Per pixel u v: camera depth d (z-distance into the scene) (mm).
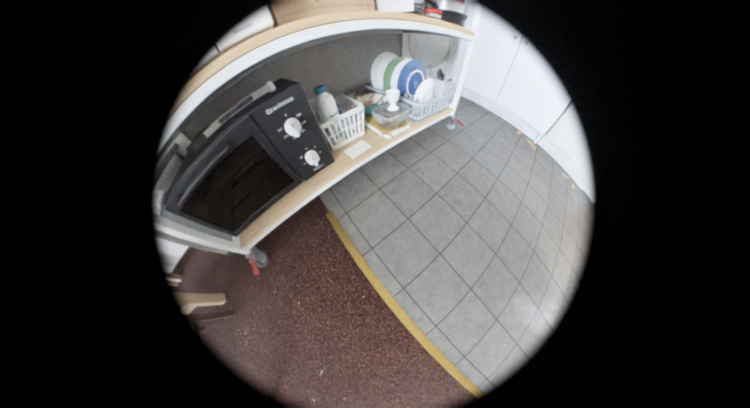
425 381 202
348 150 442
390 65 410
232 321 297
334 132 405
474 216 429
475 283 327
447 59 721
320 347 280
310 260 419
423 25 172
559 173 454
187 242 241
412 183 520
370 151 430
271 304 347
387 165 574
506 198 441
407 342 277
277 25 110
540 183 447
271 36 87
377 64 437
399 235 433
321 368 243
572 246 266
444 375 202
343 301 352
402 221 454
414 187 510
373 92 550
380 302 343
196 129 245
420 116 470
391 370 236
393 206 483
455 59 677
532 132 580
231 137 165
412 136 654
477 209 439
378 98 514
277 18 97
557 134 401
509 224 391
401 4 134
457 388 166
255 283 383
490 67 529
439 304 319
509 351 184
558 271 251
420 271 373
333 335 301
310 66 395
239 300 346
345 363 254
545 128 457
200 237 189
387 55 424
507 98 580
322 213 498
